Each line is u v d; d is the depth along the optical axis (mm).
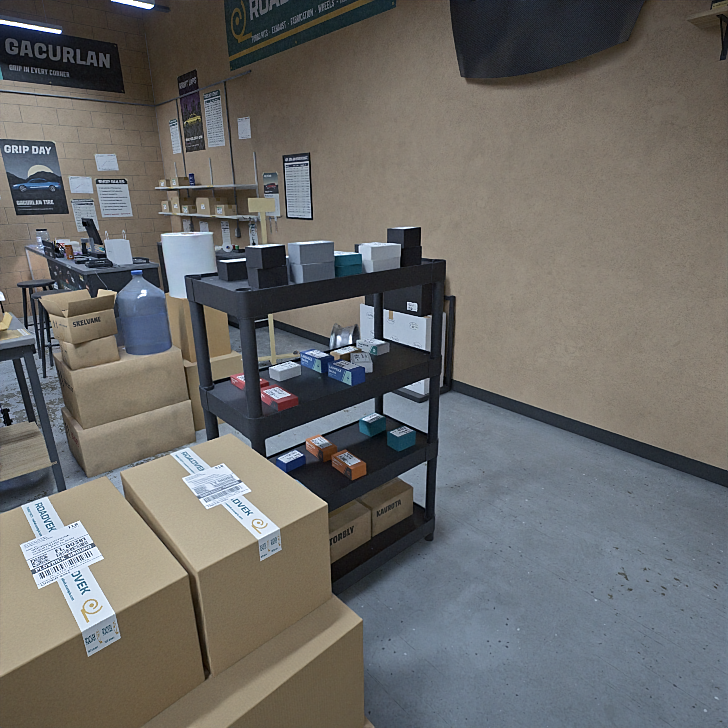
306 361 1935
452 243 3709
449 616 1902
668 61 2461
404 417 3574
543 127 2999
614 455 3032
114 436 2901
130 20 6687
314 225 4941
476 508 2543
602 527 2390
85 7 6331
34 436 2937
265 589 972
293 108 4768
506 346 3557
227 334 3454
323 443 2050
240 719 871
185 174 6865
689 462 2811
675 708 1560
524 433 3318
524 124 3084
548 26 2737
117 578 841
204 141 6266
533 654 1743
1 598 803
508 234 3340
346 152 4351
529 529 2382
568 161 2934
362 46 3934
